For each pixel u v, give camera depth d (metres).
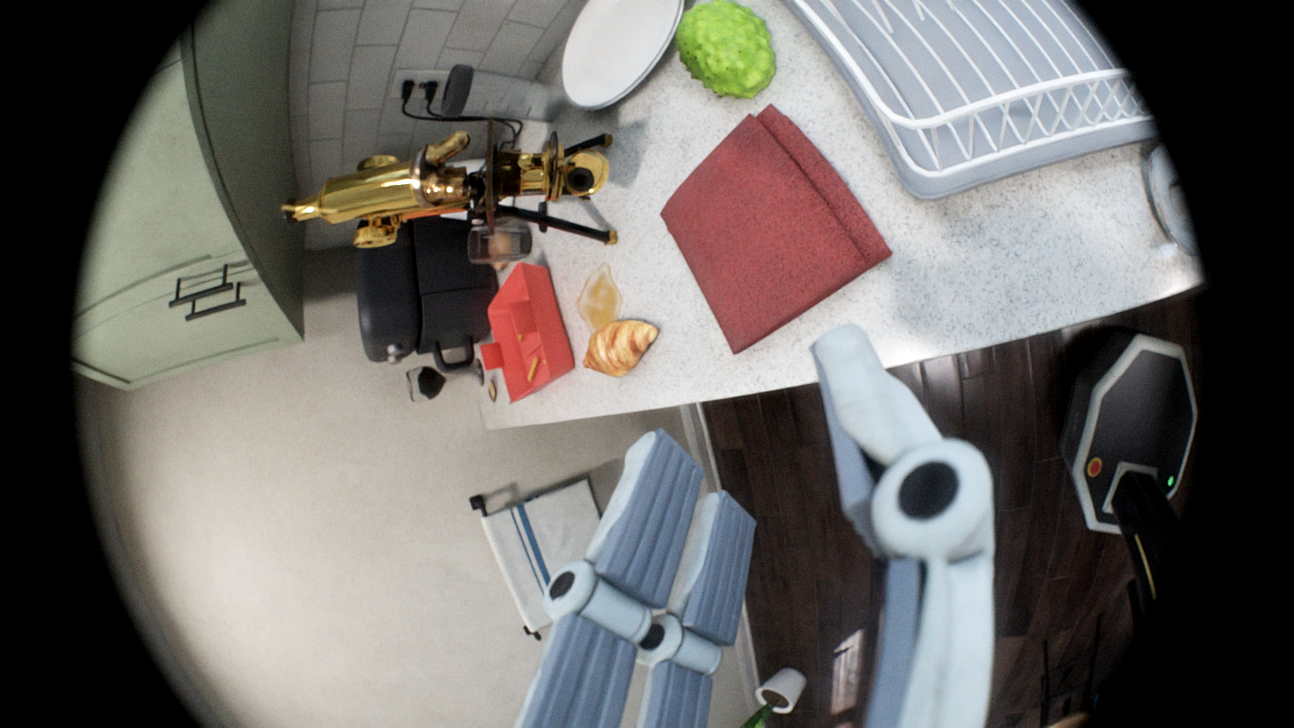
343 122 0.403
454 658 0.770
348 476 0.736
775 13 0.206
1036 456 0.581
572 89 0.411
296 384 0.676
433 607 0.790
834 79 0.199
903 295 0.213
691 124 0.315
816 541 1.239
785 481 1.325
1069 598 0.360
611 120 0.397
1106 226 0.067
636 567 0.072
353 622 0.616
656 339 0.413
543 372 0.631
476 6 0.306
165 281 0.144
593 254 0.472
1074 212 0.089
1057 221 0.104
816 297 0.252
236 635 0.309
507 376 0.658
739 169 0.272
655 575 0.074
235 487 0.483
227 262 0.228
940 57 0.124
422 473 0.879
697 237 0.322
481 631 0.855
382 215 0.309
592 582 0.067
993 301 0.159
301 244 0.578
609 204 0.430
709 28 0.215
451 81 0.340
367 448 0.790
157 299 0.146
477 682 0.781
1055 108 0.063
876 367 0.056
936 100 0.145
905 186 0.181
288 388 0.657
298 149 0.385
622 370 0.434
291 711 0.310
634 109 0.365
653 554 0.077
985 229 0.152
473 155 0.698
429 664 0.713
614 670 0.057
